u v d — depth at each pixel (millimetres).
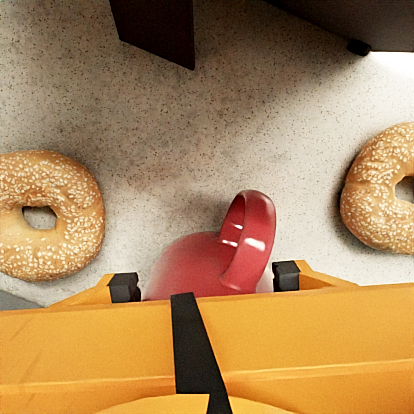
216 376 55
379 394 66
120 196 217
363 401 65
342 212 209
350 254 228
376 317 88
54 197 193
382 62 198
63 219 199
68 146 209
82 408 69
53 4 190
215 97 203
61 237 201
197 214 220
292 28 194
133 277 153
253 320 92
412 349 75
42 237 203
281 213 221
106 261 228
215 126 207
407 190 217
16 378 76
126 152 211
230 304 101
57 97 202
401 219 197
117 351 83
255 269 139
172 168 213
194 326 79
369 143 199
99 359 81
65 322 98
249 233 140
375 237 201
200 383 53
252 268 139
